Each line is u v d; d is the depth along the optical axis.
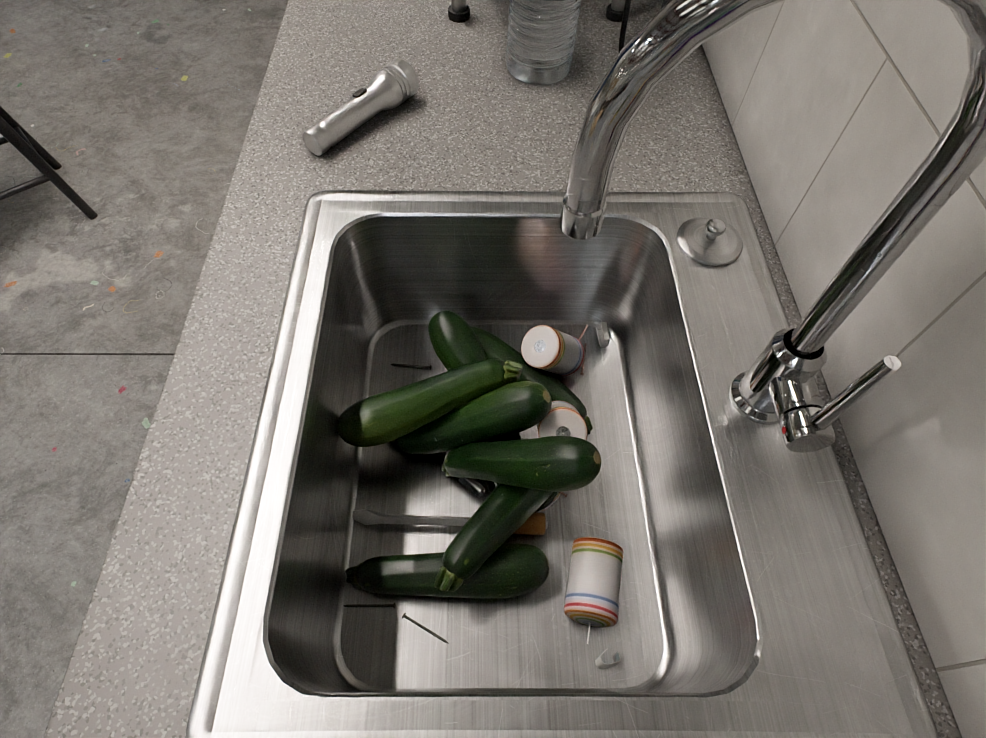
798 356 0.503
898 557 0.452
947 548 0.407
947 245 0.407
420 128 0.741
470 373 0.629
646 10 0.896
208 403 0.528
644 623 0.594
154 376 1.615
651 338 0.670
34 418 1.544
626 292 0.730
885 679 0.415
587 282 0.739
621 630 0.590
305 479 0.519
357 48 0.835
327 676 0.521
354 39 0.847
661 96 0.781
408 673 0.568
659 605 0.603
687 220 0.648
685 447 0.568
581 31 0.864
